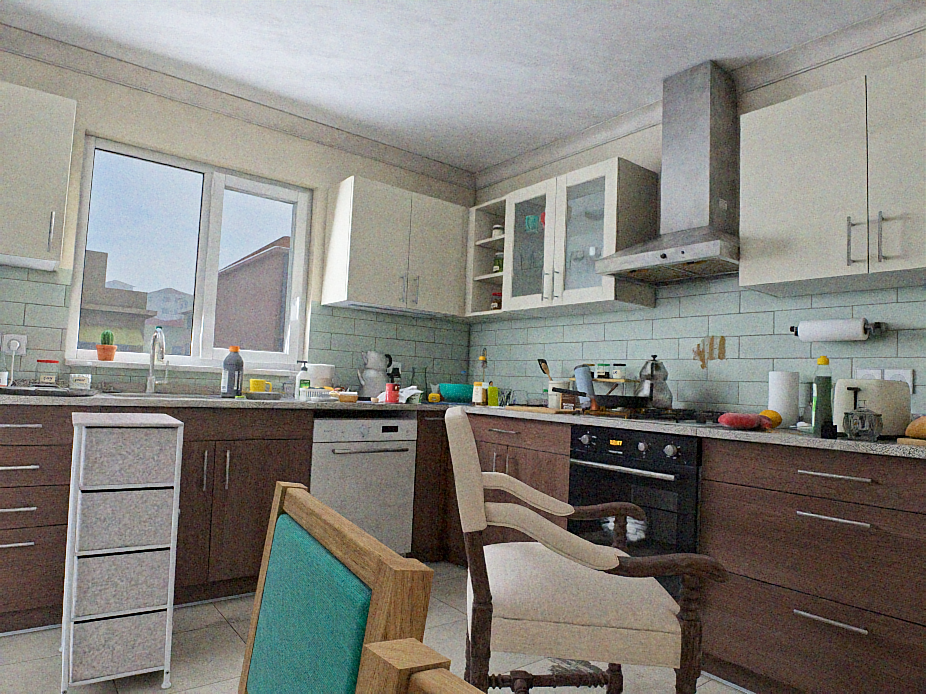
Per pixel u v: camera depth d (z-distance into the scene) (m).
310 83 2.921
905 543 1.586
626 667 2.124
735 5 2.167
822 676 1.723
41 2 2.311
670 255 2.361
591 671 2.084
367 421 2.968
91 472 1.741
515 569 1.535
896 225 1.865
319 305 3.449
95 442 1.749
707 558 1.317
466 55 2.611
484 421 3.057
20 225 2.303
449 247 3.627
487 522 1.374
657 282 2.918
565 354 3.415
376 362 3.301
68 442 2.188
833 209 2.020
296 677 0.566
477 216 3.708
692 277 2.680
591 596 1.393
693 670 1.299
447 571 3.155
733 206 2.629
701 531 2.070
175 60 2.740
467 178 4.116
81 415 1.962
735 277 2.598
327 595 0.538
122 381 2.812
